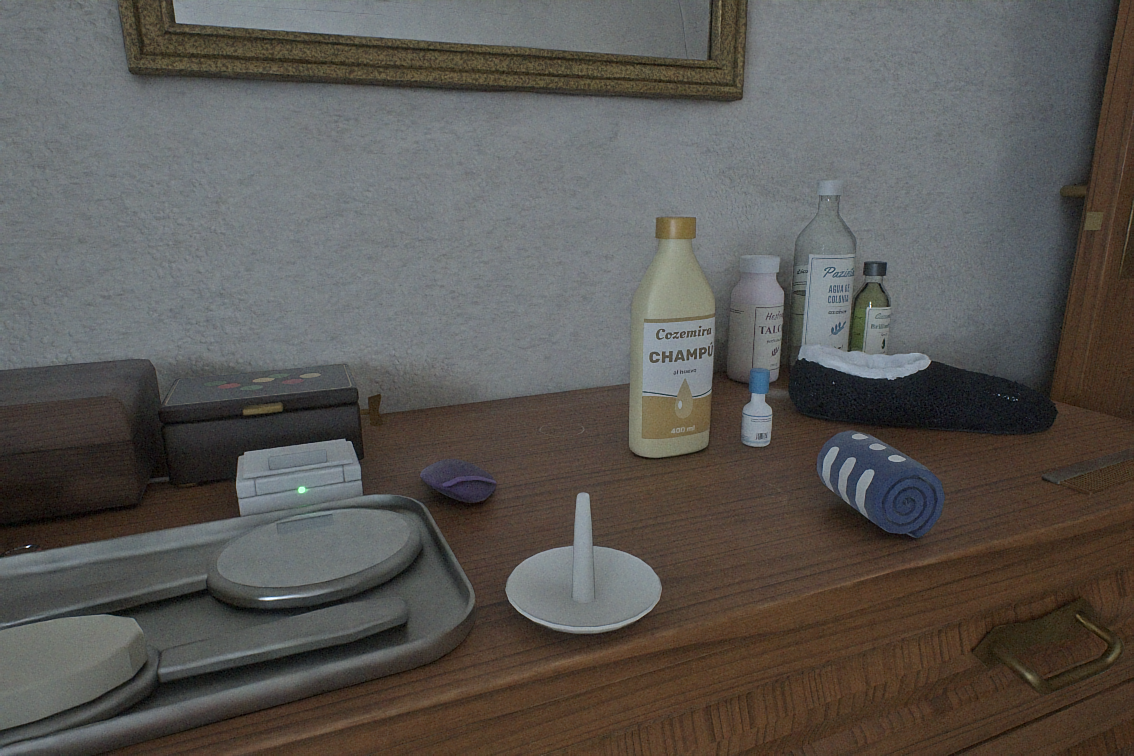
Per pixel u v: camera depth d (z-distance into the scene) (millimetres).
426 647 345
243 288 684
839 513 510
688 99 817
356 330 735
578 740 385
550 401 789
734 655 416
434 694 330
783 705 448
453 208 743
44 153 600
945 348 1081
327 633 354
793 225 917
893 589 437
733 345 853
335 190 695
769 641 424
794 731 455
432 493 551
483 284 775
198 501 541
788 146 885
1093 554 539
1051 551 494
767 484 561
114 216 630
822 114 893
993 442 649
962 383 679
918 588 446
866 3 879
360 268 721
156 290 656
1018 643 525
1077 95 1061
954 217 1023
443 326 769
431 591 410
